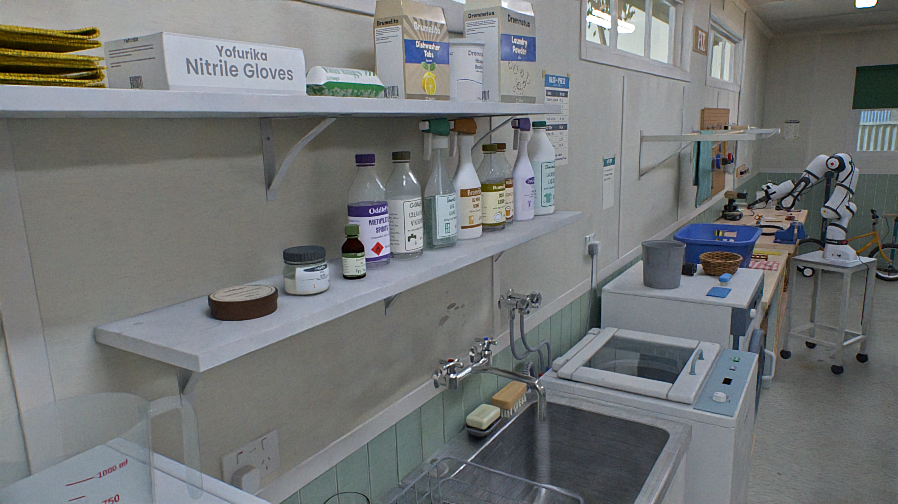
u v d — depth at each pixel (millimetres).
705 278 2558
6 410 727
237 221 985
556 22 1980
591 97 2314
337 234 1188
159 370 892
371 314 1299
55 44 576
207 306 882
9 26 540
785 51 7121
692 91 3834
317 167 1126
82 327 793
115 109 588
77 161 770
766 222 4803
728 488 1696
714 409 1707
